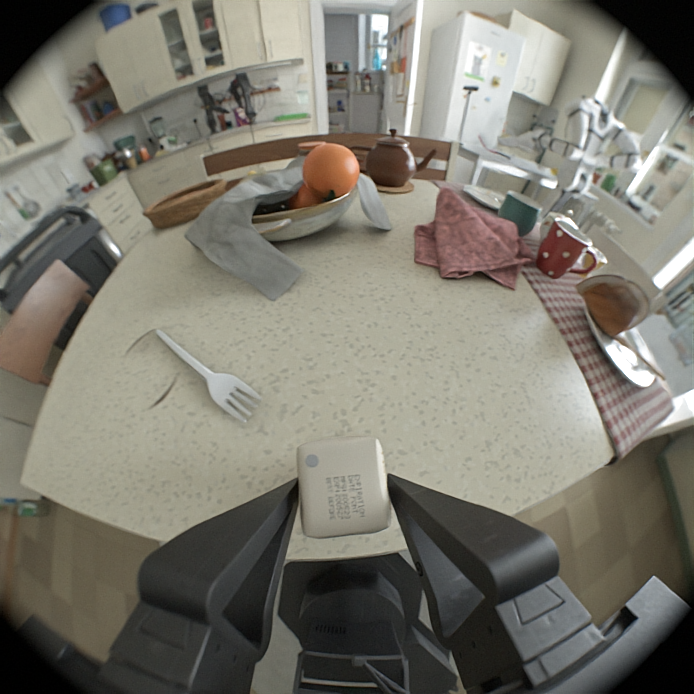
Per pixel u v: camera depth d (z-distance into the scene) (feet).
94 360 0.759
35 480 0.406
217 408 0.655
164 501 0.485
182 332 0.823
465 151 3.285
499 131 3.835
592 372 0.672
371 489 0.253
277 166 5.223
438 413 0.639
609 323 0.678
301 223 0.884
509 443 0.571
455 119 3.865
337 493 0.250
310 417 0.644
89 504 0.425
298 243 1.116
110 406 0.639
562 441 0.548
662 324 4.142
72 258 1.379
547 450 0.541
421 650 0.415
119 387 0.685
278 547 0.207
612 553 1.422
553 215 1.040
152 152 4.642
